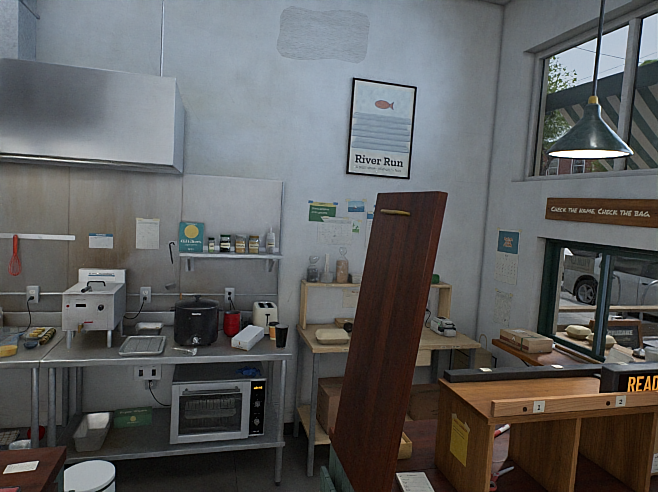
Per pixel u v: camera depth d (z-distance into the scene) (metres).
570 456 1.446
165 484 2.899
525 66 3.510
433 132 3.689
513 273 3.503
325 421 3.178
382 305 1.470
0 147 2.196
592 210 2.784
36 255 3.034
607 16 2.805
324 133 3.461
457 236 3.833
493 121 3.819
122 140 2.330
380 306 1.485
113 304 2.712
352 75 3.474
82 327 2.660
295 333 3.550
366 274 1.654
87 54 3.006
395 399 1.278
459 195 3.802
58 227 3.052
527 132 3.569
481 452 1.382
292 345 3.553
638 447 1.557
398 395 1.265
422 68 3.613
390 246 1.484
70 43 2.975
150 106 2.349
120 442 2.808
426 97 3.645
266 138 3.354
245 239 3.377
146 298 3.173
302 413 3.457
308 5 3.341
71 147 2.274
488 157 3.838
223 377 2.904
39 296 3.053
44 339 2.717
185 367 3.036
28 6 2.691
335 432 1.704
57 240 3.058
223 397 3.041
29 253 3.023
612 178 2.673
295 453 3.346
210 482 2.946
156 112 2.359
